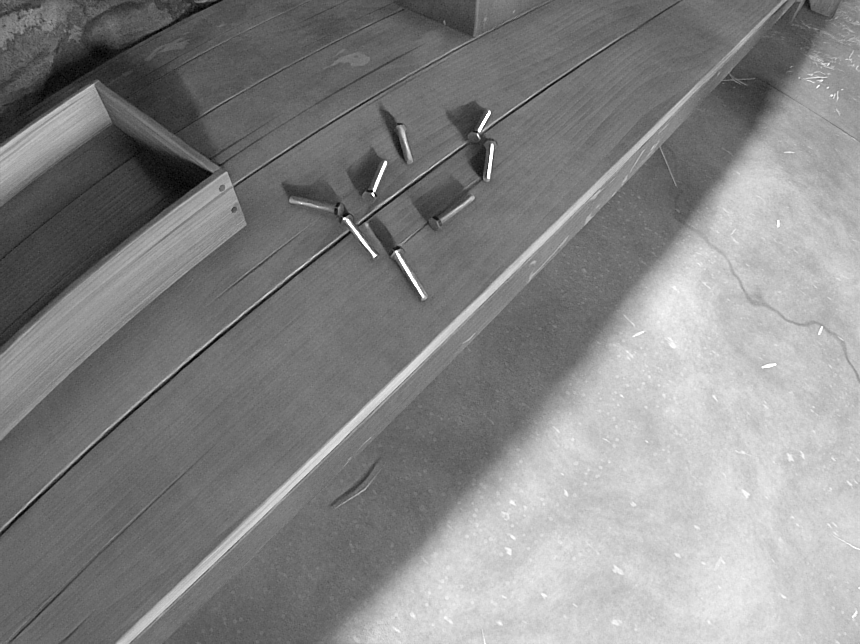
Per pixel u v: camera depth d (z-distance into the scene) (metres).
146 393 0.387
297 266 0.450
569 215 0.499
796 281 0.700
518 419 0.591
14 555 0.316
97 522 0.334
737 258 0.718
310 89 0.585
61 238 0.458
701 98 0.694
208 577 0.346
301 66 0.612
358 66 0.610
